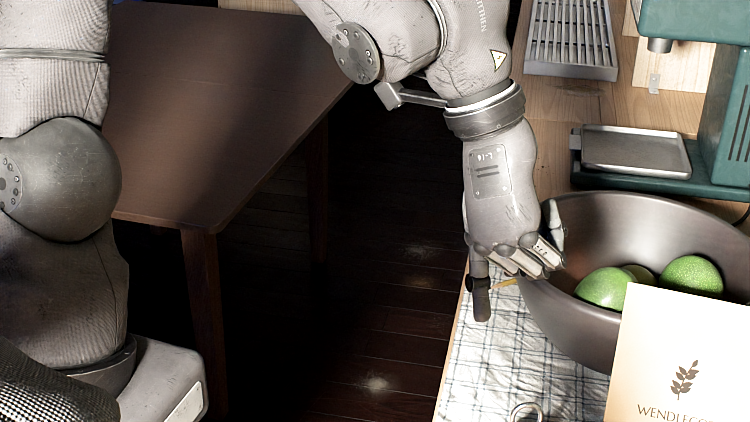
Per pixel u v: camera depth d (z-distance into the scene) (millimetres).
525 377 904
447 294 2620
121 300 726
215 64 2244
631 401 735
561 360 930
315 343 2390
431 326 2471
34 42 651
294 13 3978
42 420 177
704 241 953
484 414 852
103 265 719
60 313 670
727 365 735
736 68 1162
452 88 622
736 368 733
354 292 2621
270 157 1728
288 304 2558
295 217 3040
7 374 181
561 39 1905
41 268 668
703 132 1339
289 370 2283
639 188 1270
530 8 2259
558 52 1872
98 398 195
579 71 1752
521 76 1767
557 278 983
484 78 616
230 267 2737
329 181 3301
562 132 1504
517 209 639
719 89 1254
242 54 2322
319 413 2135
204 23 2589
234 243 2872
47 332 667
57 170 660
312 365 2304
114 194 708
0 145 668
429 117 3904
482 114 623
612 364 825
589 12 2213
